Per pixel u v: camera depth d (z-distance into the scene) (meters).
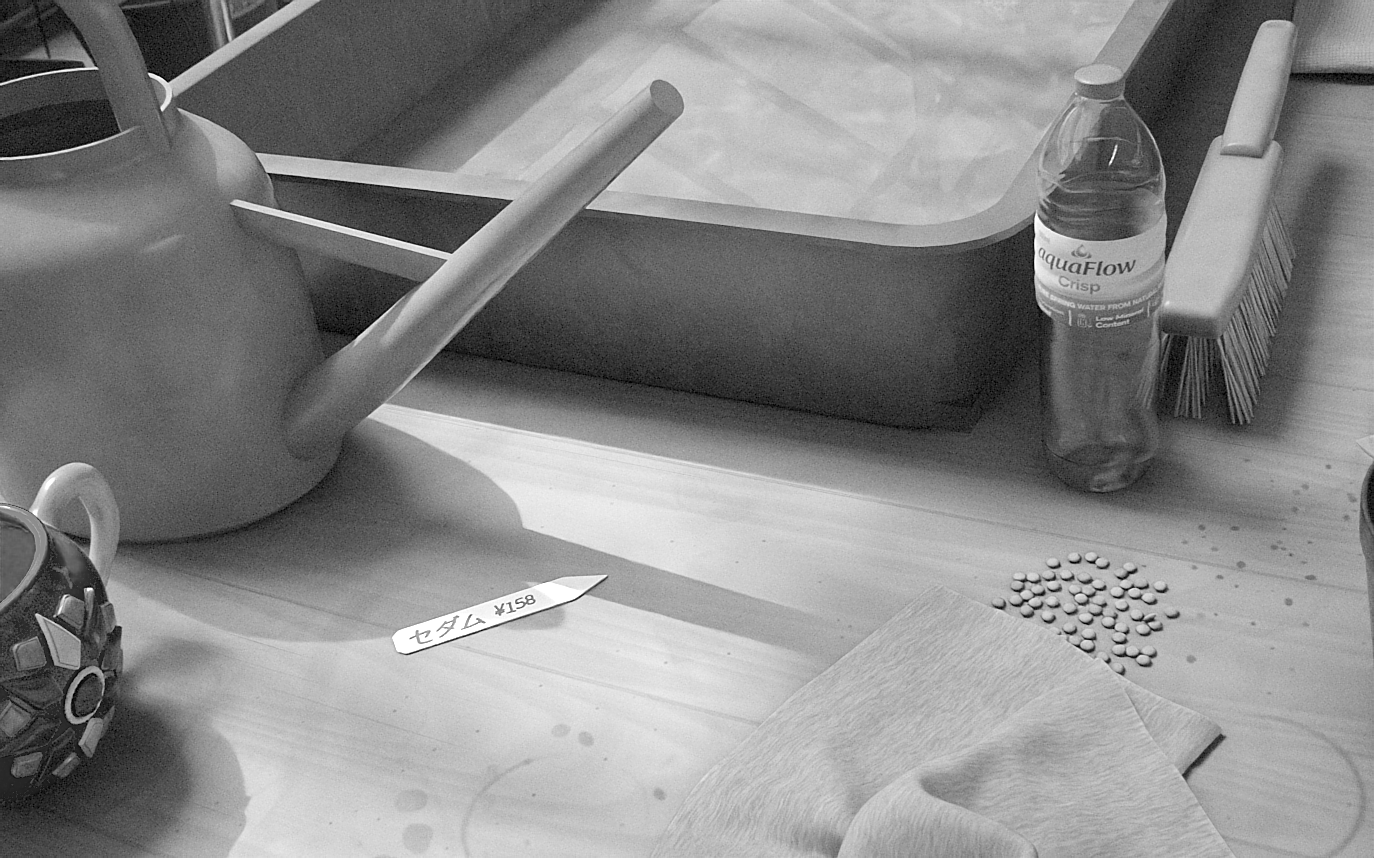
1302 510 0.683
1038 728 0.585
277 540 0.764
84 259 0.691
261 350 0.735
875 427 0.772
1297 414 0.735
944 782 0.555
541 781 0.622
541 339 0.832
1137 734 0.590
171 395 0.723
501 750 0.638
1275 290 0.801
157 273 0.697
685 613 0.687
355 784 0.633
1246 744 0.586
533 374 0.847
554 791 0.617
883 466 0.747
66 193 0.696
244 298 0.722
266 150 0.986
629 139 0.598
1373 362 0.758
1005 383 0.772
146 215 0.695
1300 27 1.047
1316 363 0.764
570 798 0.613
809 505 0.732
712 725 0.633
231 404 0.736
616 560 0.720
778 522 0.726
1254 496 0.695
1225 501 0.695
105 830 0.629
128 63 0.688
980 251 0.698
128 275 0.694
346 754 0.647
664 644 0.673
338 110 1.036
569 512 0.752
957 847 0.518
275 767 0.646
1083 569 0.674
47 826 0.634
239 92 0.963
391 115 1.078
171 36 3.185
